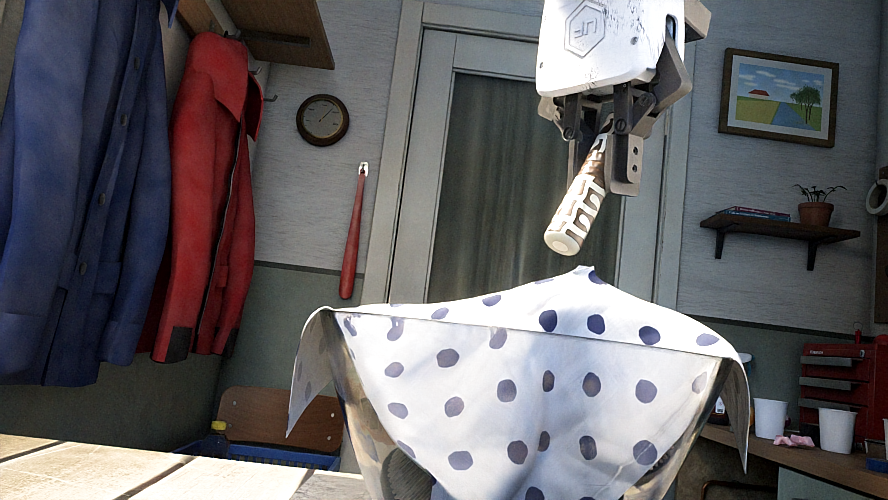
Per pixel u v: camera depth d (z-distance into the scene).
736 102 2.222
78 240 0.985
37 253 0.796
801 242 2.186
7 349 0.773
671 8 0.445
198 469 0.601
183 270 1.278
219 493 0.529
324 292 2.112
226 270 1.617
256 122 1.657
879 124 2.235
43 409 1.098
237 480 0.578
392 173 2.157
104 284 1.085
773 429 1.635
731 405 0.432
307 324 0.394
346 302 2.110
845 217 2.202
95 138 0.956
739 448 0.420
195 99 1.344
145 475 0.557
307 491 0.553
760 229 2.106
